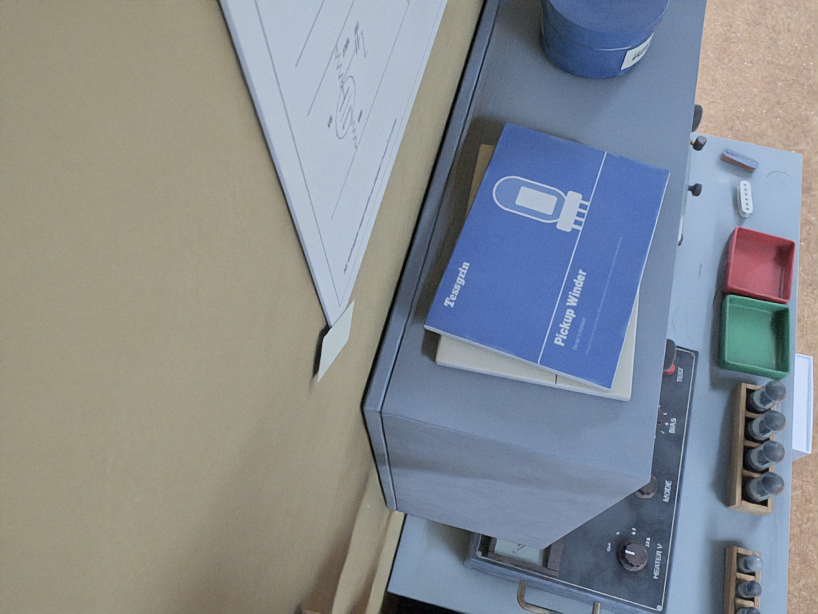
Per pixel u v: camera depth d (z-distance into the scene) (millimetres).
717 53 2575
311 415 264
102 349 108
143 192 109
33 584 105
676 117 452
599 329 376
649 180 417
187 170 122
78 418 106
